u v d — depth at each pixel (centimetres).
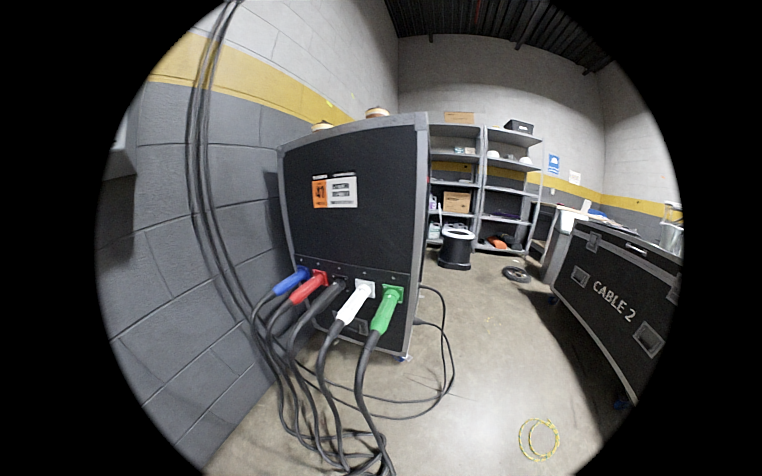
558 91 85.1
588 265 51.1
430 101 173.1
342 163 34.6
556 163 141.2
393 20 87.3
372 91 103.6
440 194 226.3
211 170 23.7
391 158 31.1
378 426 35.1
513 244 181.4
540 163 153.6
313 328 78.0
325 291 40.6
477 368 56.3
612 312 26.3
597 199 121.7
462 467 16.0
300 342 66.6
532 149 150.8
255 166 37.9
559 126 114.0
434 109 177.2
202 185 22.3
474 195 209.7
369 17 50.8
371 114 40.2
